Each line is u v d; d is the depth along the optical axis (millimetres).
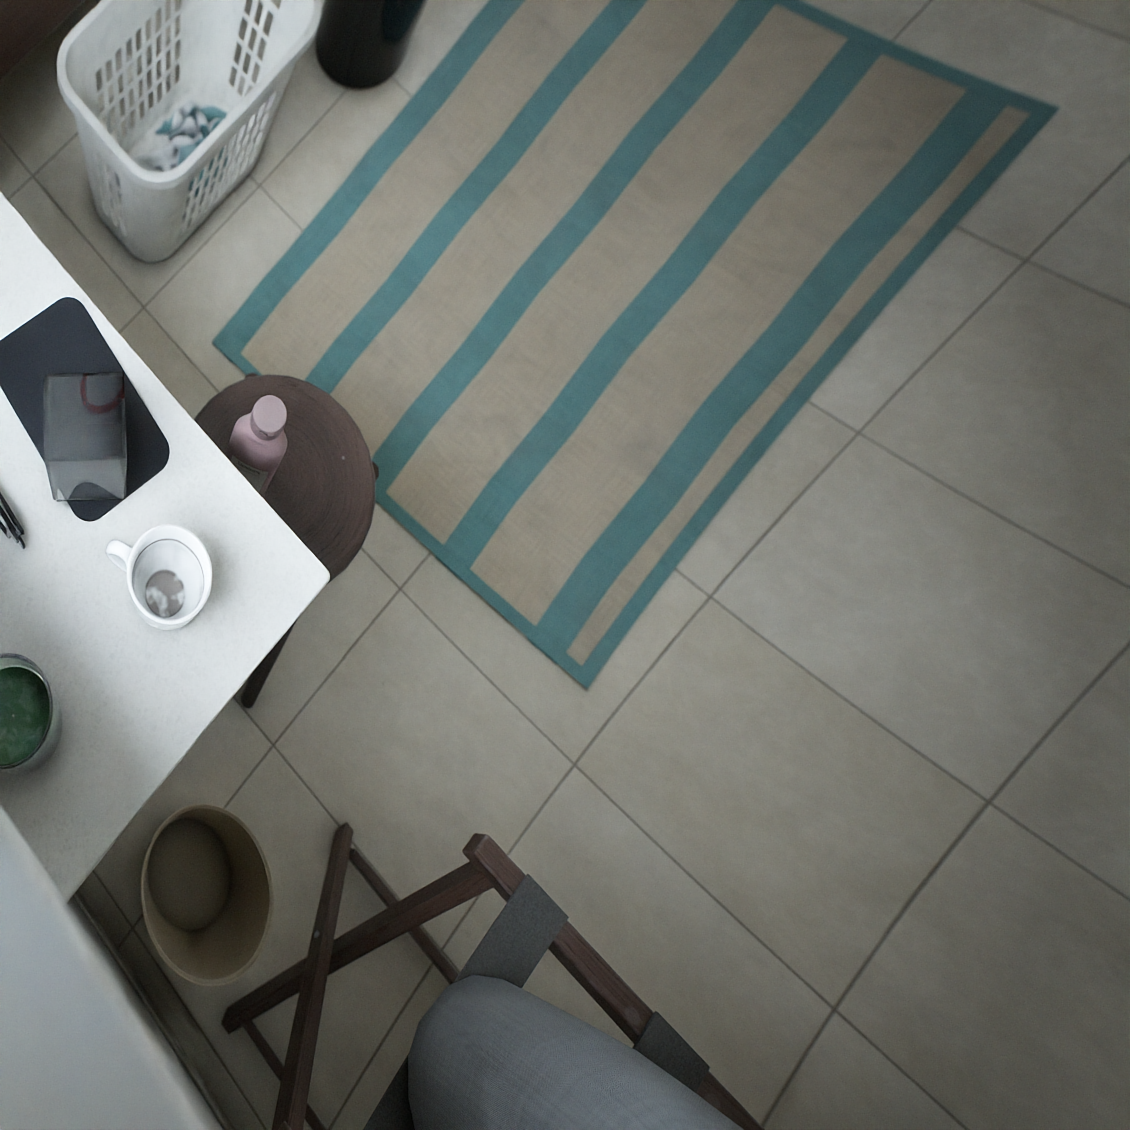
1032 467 1466
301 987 925
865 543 1428
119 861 1245
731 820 1294
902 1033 1224
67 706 568
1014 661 1375
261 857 1006
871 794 1312
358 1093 1165
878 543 1428
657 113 1677
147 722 565
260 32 1543
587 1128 529
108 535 609
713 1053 1203
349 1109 1160
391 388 1506
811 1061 1208
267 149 1670
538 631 1369
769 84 1686
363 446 972
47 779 552
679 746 1324
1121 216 1591
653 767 1313
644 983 1223
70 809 546
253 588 598
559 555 1410
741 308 1552
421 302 1561
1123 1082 1225
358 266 1585
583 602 1386
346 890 1242
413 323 1548
